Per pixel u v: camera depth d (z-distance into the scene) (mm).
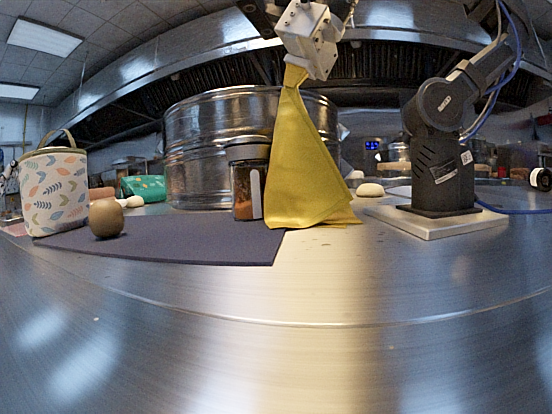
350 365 58
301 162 251
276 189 257
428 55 1786
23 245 168
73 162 263
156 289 110
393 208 275
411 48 1791
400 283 107
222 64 2192
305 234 220
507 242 130
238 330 80
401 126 2323
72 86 2559
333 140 511
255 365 61
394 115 2316
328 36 220
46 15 726
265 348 70
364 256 151
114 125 2830
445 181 205
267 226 247
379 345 65
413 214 229
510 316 56
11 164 1093
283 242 198
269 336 76
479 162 1510
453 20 1429
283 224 243
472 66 166
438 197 211
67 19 1038
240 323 85
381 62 2000
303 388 51
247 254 160
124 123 2808
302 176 251
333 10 204
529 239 123
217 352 66
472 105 2070
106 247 175
